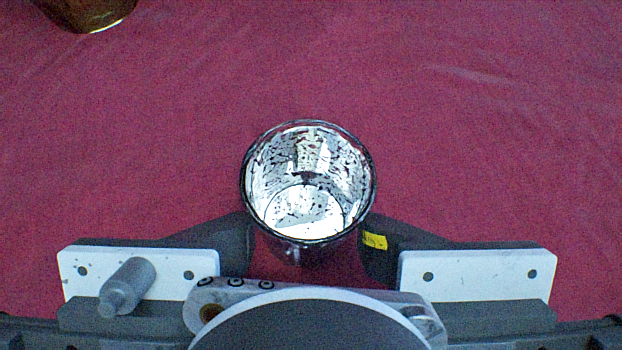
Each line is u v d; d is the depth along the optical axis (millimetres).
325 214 204
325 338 54
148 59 259
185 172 222
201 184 219
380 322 62
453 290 95
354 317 61
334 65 261
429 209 216
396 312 70
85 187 215
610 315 93
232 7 284
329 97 249
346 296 67
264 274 197
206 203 214
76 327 88
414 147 234
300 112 243
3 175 216
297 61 262
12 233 201
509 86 259
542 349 90
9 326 88
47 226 204
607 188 226
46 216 206
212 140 232
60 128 232
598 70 272
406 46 272
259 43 268
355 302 66
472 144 237
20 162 221
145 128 234
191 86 249
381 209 215
